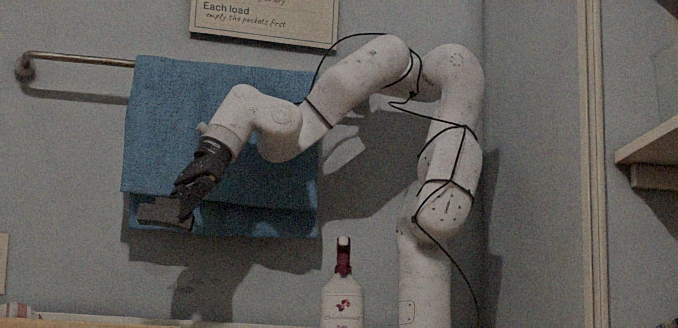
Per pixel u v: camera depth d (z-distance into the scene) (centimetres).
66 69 279.6
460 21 302.7
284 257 280.9
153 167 267.3
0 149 272.7
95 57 271.0
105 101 279.9
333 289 265.0
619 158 234.0
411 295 257.9
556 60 261.1
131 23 285.0
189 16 288.3
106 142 278.0
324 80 265.0
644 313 230.9
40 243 270.2
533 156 268.4
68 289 269.3
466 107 268.2
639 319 230.4
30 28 279.8
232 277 277.5
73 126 277.2
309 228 276.0
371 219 287.2
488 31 299.4
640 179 234.4
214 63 276.4
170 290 273.9
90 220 273.5
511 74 283.7
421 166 265.4
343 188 287.3
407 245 262.4
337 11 294.0
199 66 274.7
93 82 280.2
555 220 255.4
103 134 278.2
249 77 276.3
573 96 251.9
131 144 267.2
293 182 272.9
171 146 268.6
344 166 288.5
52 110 276.9
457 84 267.7
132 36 284.4
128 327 213.4
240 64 288.5
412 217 256.1
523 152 273.7
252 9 289.6
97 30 283.0
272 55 290.6
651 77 241.7
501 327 277.7
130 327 213.5
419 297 257.2
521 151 274.8
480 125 297.9
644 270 232.7
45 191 272.8
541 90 267.2
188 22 288.0
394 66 266.4
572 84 252.8
